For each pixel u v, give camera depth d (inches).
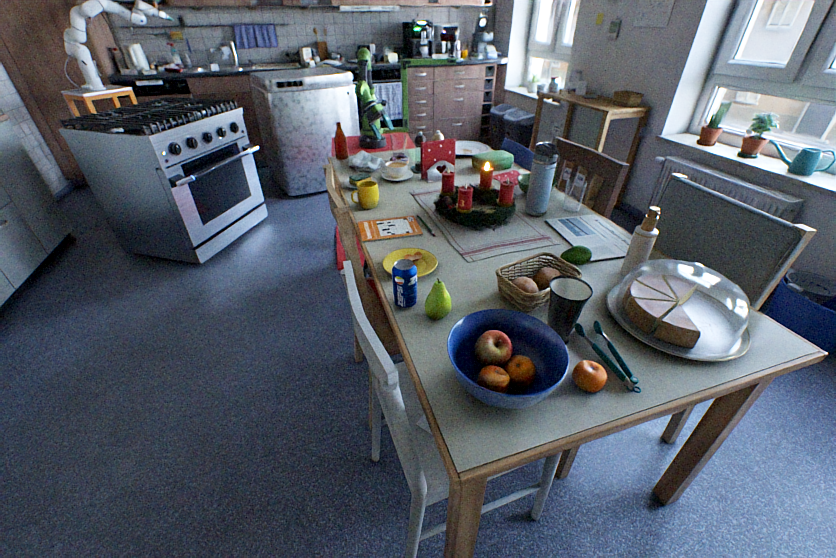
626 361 32.31
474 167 72.53
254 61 157.07
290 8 151.34
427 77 160.11
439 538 46.81
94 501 50.68
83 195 138.31
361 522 48.36
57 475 53.60
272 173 145.16
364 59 73.93
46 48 119.97
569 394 29.55
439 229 52.43
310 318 81.07
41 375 68.66
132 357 72.15
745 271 41.54
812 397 63.47
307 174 130.86
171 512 49.49
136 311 83.44
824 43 77.60
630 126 116.49
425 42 157.11
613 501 50.20
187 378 67.85
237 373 68.72
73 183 144.11
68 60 123.05
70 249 106.05
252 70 139.51
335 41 162.08
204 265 98.68
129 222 95.05
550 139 154.30
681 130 108.35
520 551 45.61
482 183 57.03
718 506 49.58
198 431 59.16
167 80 133.67
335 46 163.05
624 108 106.80
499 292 39.97
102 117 90.32
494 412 28.27
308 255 102.40
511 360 29.80
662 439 57.45
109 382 67.23
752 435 57.86
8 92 119.49
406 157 74.54
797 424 59.34
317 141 126.96
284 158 125.27
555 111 148.29
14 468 54.47
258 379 67.55
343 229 39.21
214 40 149.40
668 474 47.90
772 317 75.90
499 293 40.31
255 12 148.66
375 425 50.24
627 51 112.74
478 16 165.71
